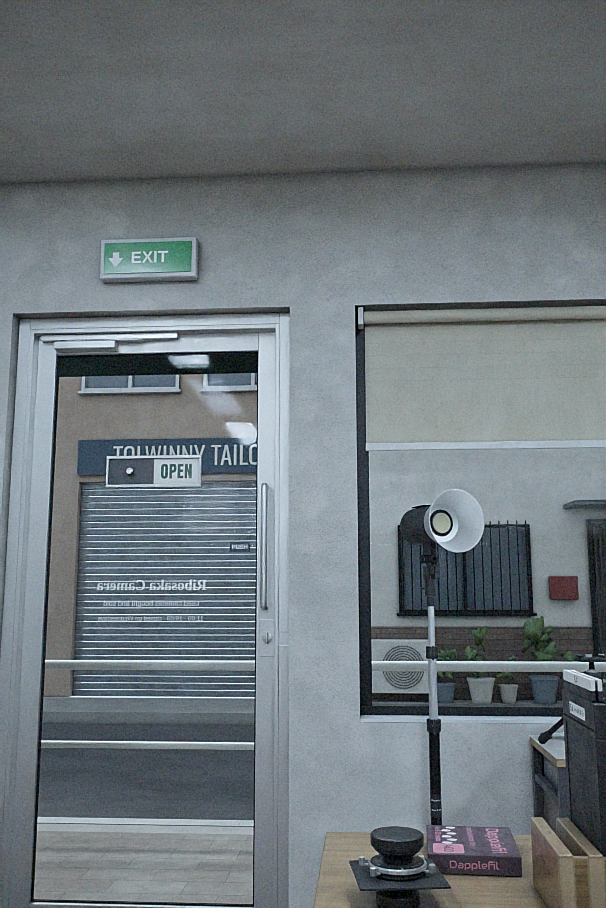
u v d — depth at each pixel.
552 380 2.831
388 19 2.168
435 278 2.861
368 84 2.443
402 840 0.920
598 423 2.797
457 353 2.873
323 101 2.527
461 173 2.917
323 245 2.908
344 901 0.944
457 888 0.985
